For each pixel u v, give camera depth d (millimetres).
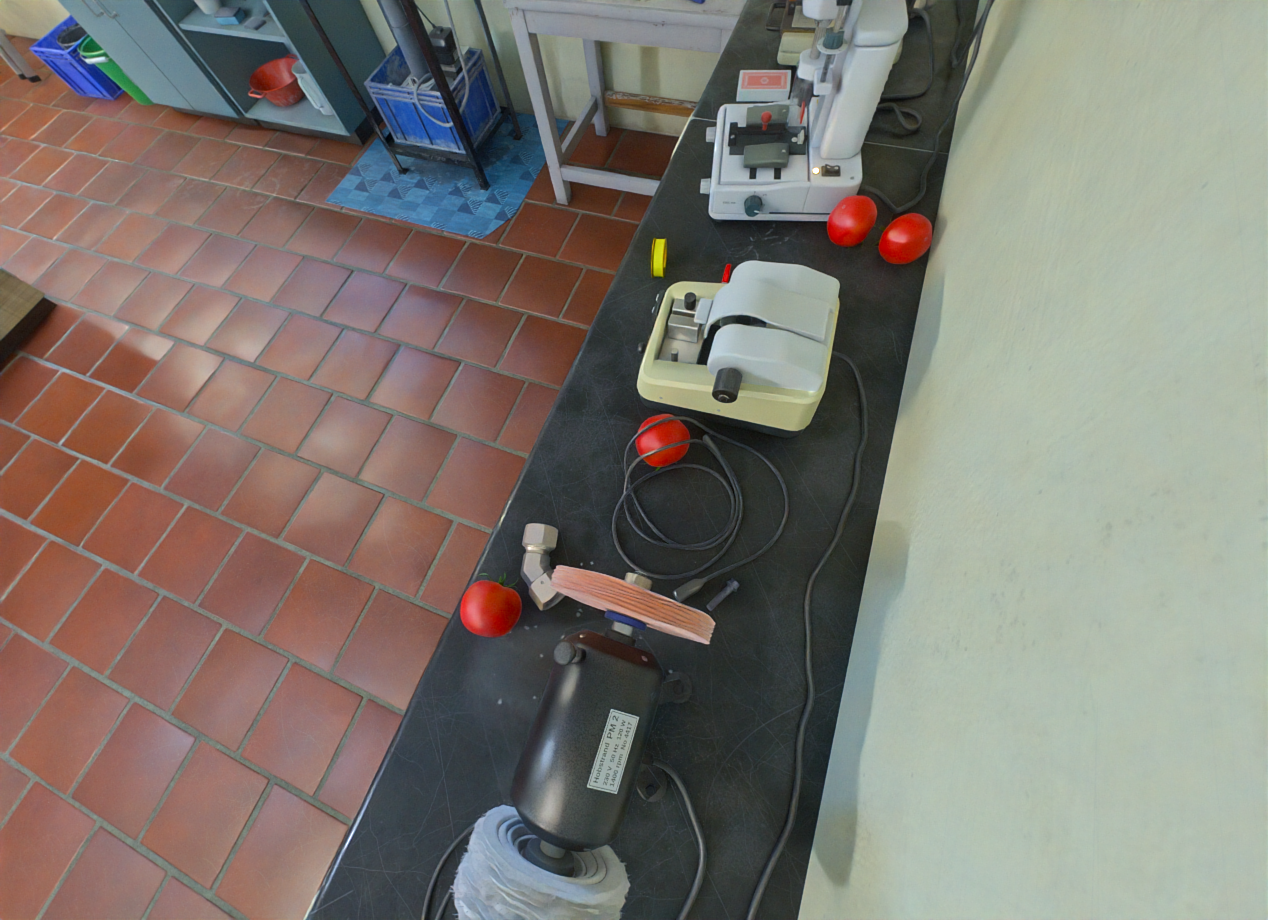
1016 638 248
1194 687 158
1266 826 129
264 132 2298
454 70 1735
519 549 547
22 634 1433
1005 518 290
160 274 1983
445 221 1933
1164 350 212
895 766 325
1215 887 136
